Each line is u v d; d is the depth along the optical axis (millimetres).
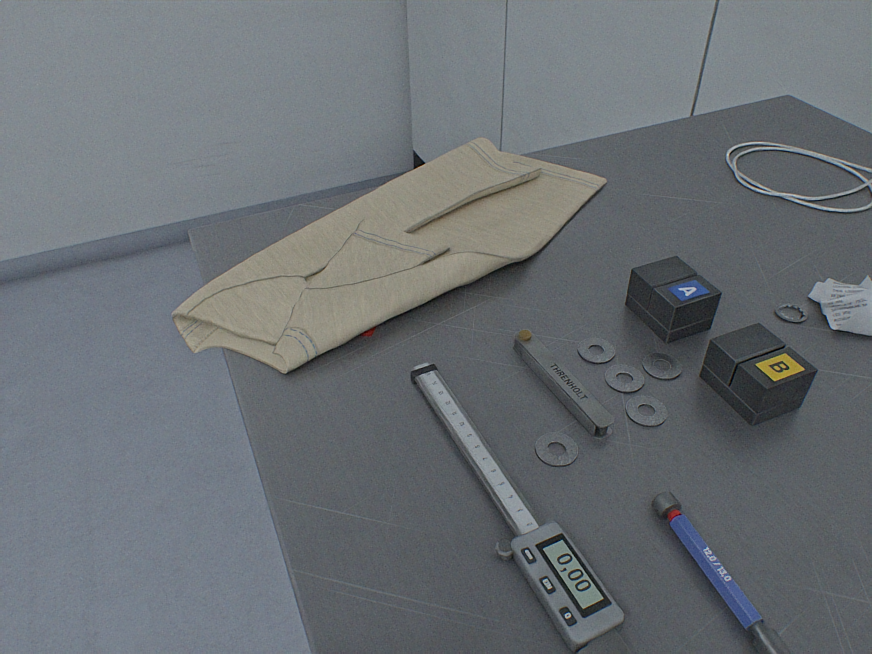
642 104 1161
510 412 450
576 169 699
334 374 481
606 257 581
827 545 372
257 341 505
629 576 361
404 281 523
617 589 356
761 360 433
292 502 401
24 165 1945
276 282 539
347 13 2050
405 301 513
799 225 611
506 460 421
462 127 1870
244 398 465
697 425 439
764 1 887
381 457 425
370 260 559
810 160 702
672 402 454
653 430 436
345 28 2073
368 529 386
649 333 506
